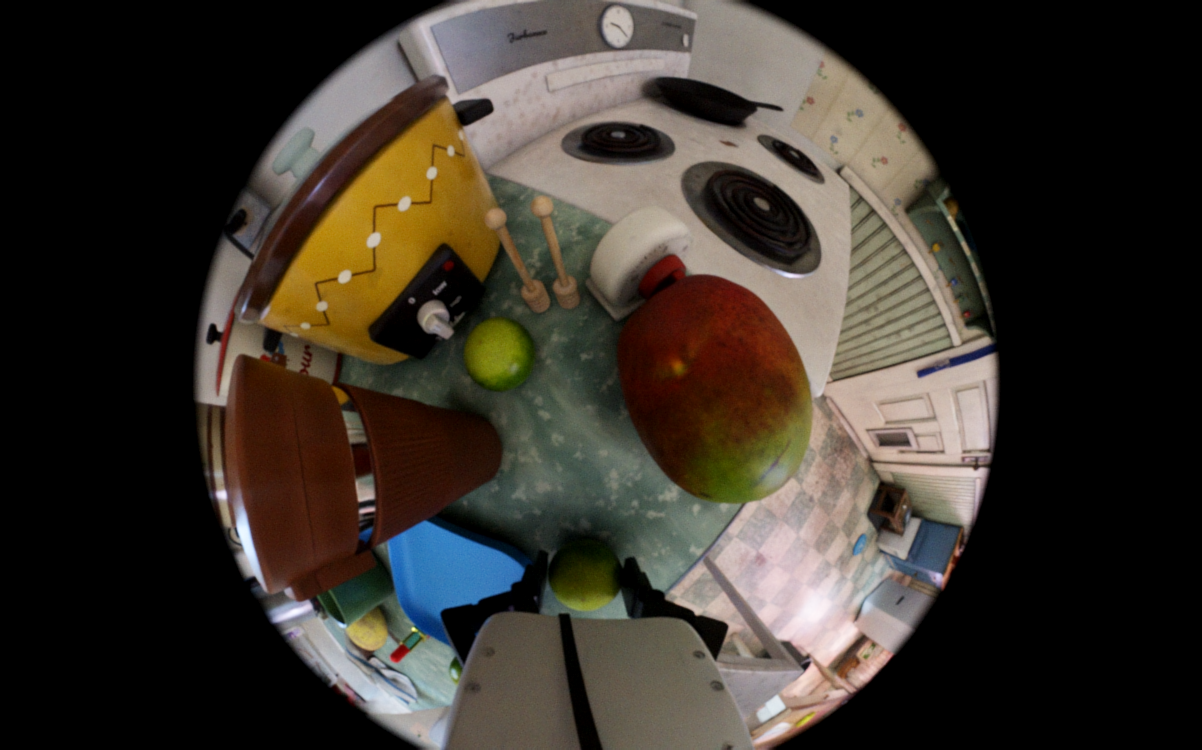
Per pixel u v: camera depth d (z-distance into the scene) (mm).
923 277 208
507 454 184
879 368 587
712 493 69
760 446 55
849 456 949
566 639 57
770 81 183
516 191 239
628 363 106
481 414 191
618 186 238
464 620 65
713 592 881
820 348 191
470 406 192
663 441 77
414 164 71
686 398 69
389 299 114
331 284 71
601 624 70
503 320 153
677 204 229
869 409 762
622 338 121
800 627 712
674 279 136
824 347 191
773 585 846
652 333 93
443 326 141
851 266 465
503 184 245
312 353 158
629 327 116
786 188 240
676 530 167
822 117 174
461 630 58
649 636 61
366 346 131
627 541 167
